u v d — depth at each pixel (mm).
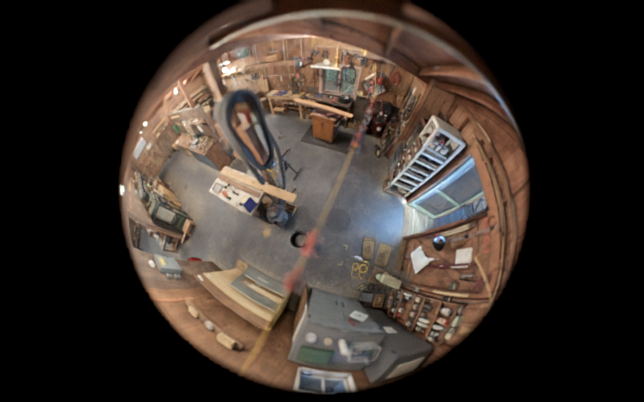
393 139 3223
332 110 2938
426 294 1101
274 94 3601
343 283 2089
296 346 667
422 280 1442
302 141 3688
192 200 2683
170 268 729
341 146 3635
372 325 925
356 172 3234
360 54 1974
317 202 2838
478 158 929
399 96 2698
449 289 849
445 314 596
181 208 2530
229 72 3019
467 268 752
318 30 533
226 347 339
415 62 976
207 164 3046
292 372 342
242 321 928
